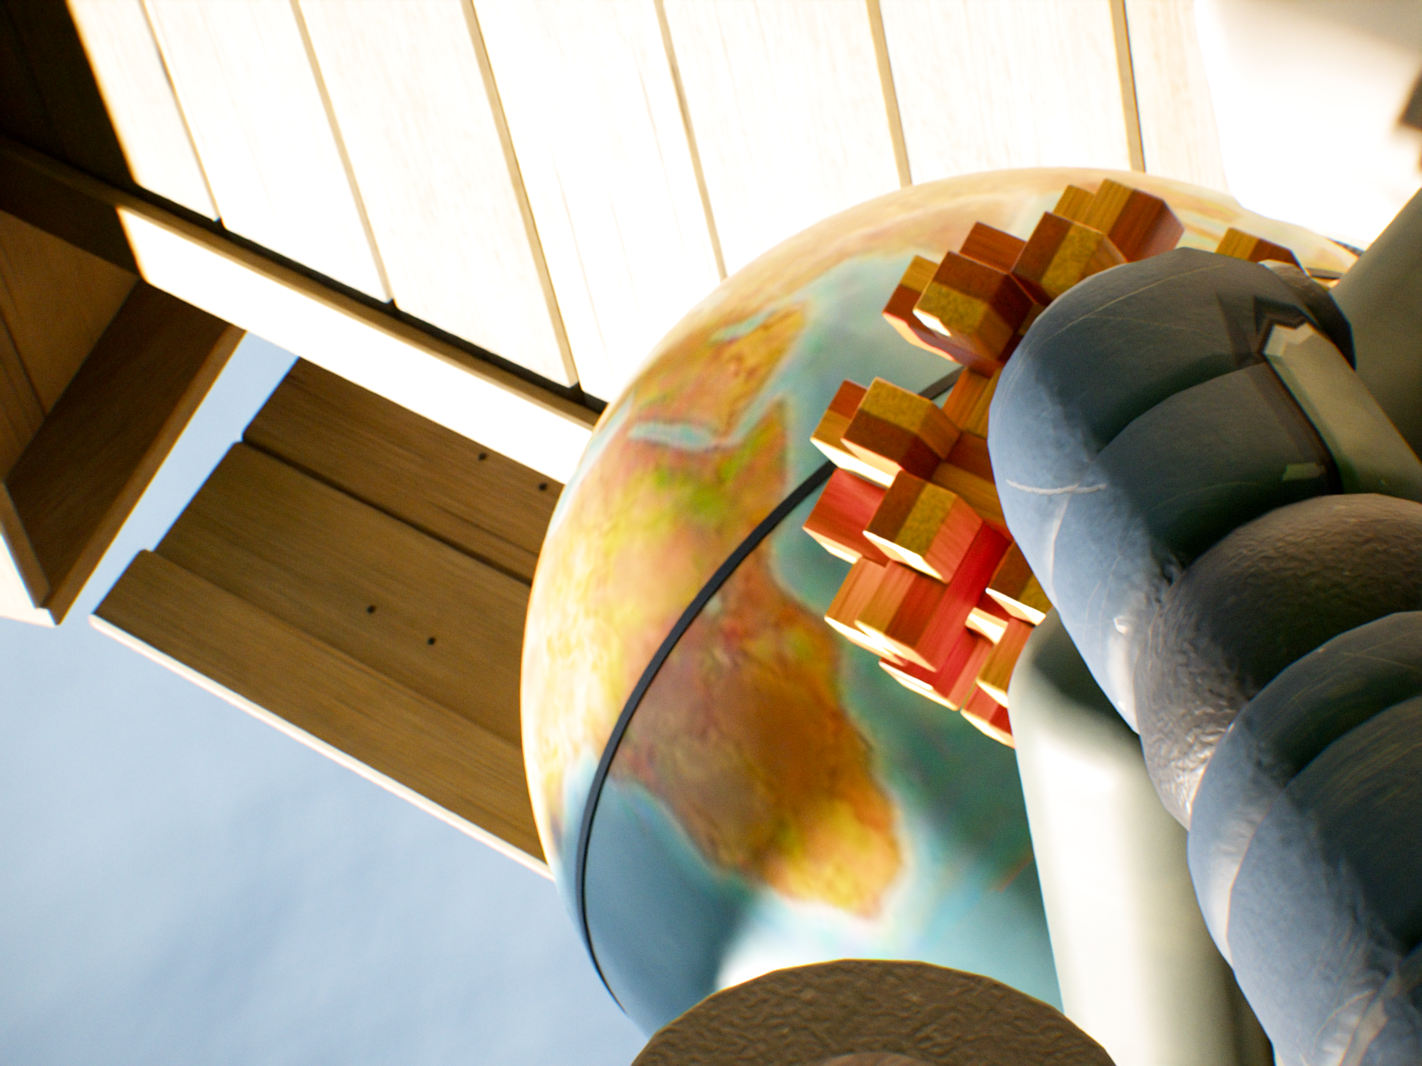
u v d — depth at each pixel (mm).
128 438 2315
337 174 1923
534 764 913
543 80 1744
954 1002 131
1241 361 184
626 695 865
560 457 1950
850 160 1629
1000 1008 131
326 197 1947
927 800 823
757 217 1705
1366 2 571
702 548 854
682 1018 131
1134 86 1481
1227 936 166
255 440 2268
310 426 2260
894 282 869
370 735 2126
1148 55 1457
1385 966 155
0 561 2207
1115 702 182
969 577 530
